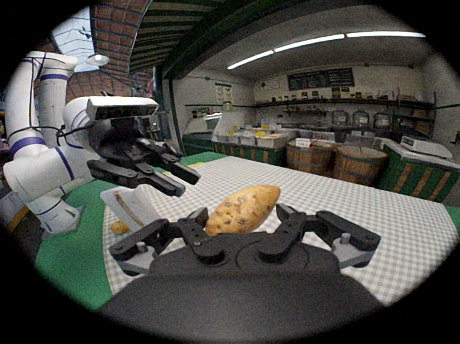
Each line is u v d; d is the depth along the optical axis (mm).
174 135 2328
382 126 1369
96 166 84
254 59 1858
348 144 960
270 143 1093
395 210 229
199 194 527
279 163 1171
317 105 2397
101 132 111
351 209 317
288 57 1673
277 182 587
